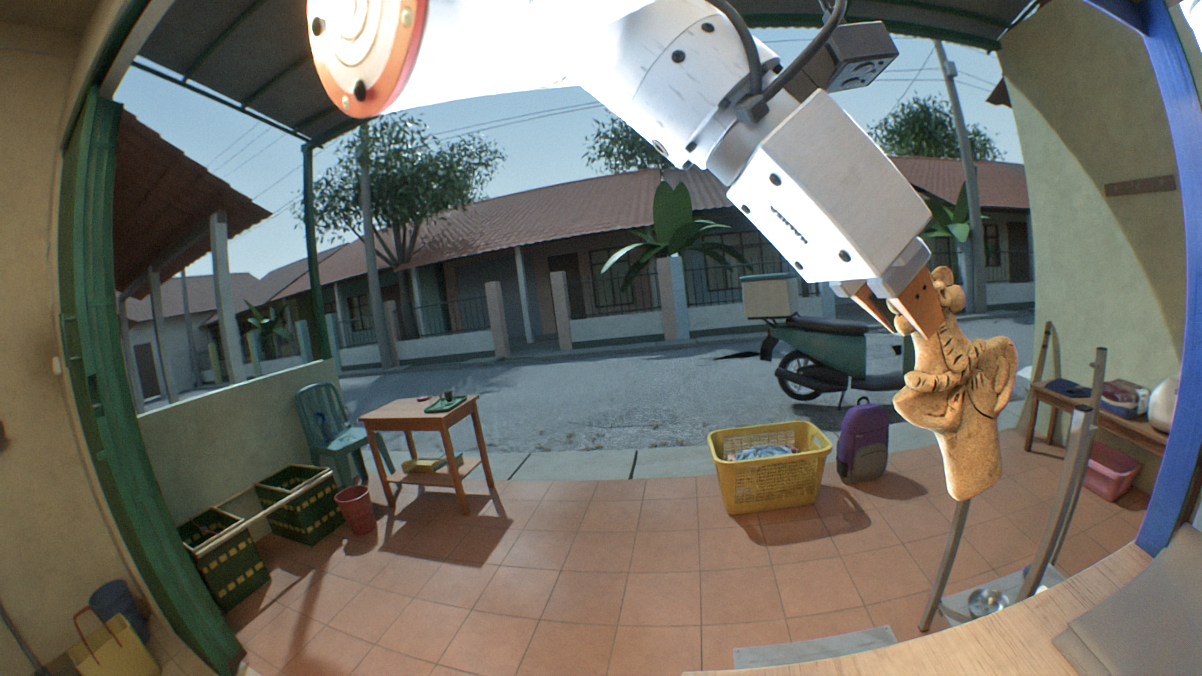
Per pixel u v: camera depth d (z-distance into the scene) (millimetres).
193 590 725
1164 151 511
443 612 1294
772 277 3256
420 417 1963
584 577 1501
